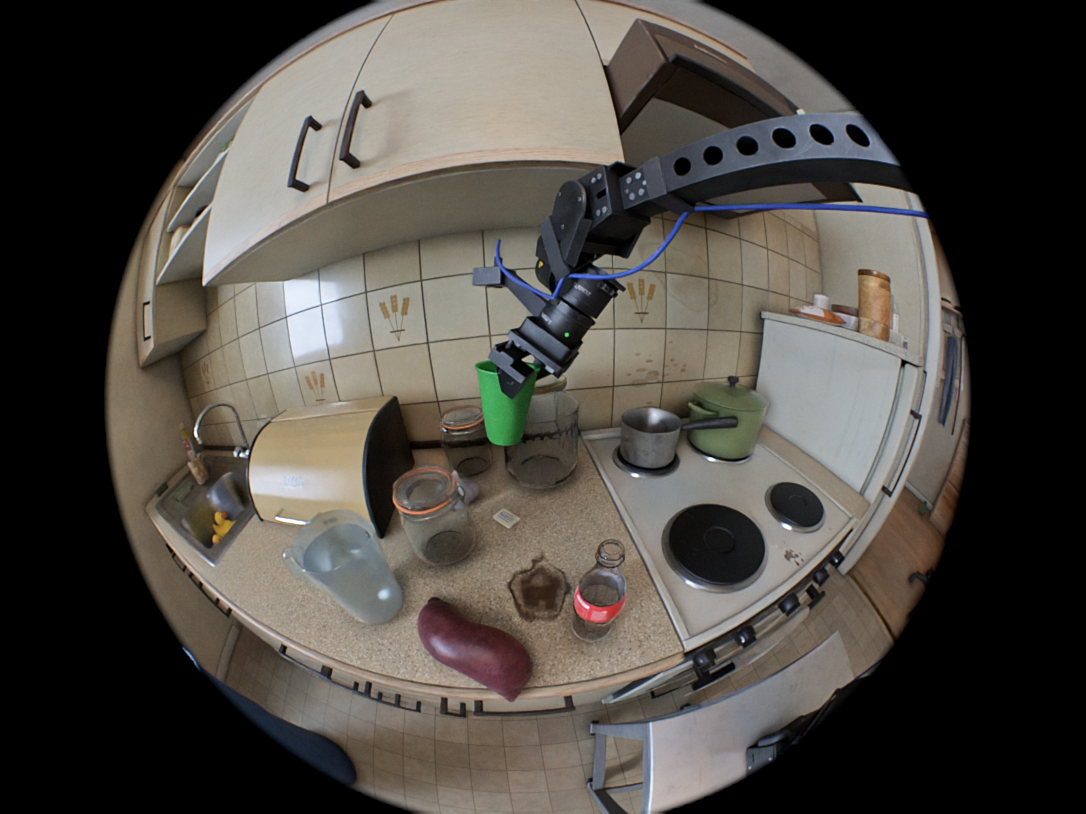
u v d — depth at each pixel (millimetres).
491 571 338
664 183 132
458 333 601
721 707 103
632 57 106
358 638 196
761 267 597
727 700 110
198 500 294
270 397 581
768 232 551
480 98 185
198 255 218
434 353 611
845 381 345
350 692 389
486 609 276
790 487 380
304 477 361
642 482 514
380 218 330
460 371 634
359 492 371
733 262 589
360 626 215
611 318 625
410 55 112
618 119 216
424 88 161
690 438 613
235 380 533
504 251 546
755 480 448
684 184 120
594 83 181
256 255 236
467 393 655
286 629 155
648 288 605
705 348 677
